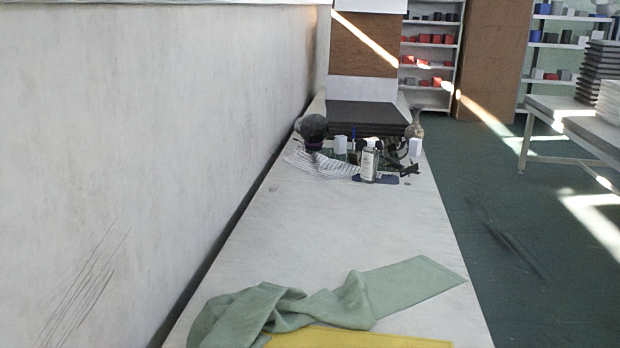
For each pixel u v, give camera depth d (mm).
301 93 3349
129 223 936
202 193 1366
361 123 2620
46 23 648
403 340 1069
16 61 599
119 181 883
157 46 996
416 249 1474
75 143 737
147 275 1039
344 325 1089
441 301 1219
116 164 867
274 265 1346
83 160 762
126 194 914
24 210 635
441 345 1059
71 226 744
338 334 1078
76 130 737
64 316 745
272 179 1991
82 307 794
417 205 1802
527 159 4488
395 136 2588
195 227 1330
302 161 2220
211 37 1334
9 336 626
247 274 1296
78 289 778
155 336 1111
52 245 701
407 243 1509
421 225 1638
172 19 1061
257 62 1921
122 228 909
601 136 2975
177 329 1069
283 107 2638
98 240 827
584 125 3250
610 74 3821
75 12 710
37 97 643
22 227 634
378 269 1348
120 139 874
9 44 585
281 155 2304
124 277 934
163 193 1089
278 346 1031
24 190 632
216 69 1402
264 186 1912
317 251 1433
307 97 3725
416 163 2152
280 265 1348
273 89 2306
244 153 1828
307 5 3287
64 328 748
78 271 773
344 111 2867
